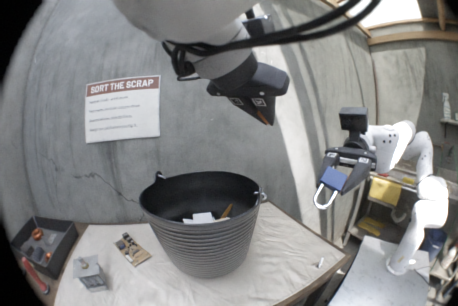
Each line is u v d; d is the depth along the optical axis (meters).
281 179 0.833
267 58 0.680
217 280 0.321
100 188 0.451
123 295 0.191
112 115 0.440
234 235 0.292
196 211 0.548
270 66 0.172
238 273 0.350
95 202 0.441
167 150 0.565
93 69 0.359
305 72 0.796
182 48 0.084
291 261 0.384
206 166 0.645
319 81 0.857
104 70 0.387
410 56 0.755
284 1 0.657
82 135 0.388
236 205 0.527
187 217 0.527
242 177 0.514
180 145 0.585
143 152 0.524
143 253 0.365
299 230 0.536
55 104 0.284
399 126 0.338
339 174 0.224
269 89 0.173
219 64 0.134
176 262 0.308
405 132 0.317
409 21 0.497
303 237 0.491
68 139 0.352
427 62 0.572
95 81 0.377
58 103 0.294
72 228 0.287
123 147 0.484
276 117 0.754
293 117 0.801
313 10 0.765
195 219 0.501
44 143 0.271
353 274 0.372
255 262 0.392
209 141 0.633
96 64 0.360
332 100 0.937
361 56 1.117
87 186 0.419
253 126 0.708
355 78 1.069
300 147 0.857
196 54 0.084
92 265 0.185
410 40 0.659
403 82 0.956
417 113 0.877
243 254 0.358
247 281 0.321
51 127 0.289
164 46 0.119
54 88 0.261
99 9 0.263
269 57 0.684
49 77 0.224
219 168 0.671
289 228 0.554
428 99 0.708
